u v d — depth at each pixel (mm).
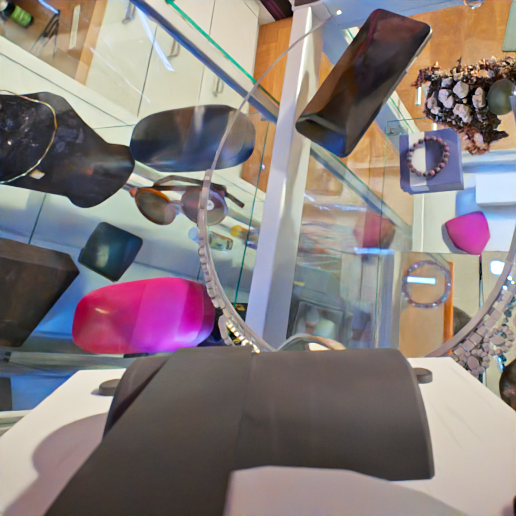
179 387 63
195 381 65
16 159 578
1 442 82
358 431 71
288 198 475
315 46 552
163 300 496
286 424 71
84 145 613
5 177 596
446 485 68
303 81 519
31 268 598
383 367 80
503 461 74
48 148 575
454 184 648
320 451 69
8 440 83
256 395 74
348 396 74
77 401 99
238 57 1637
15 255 583
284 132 495
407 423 72
